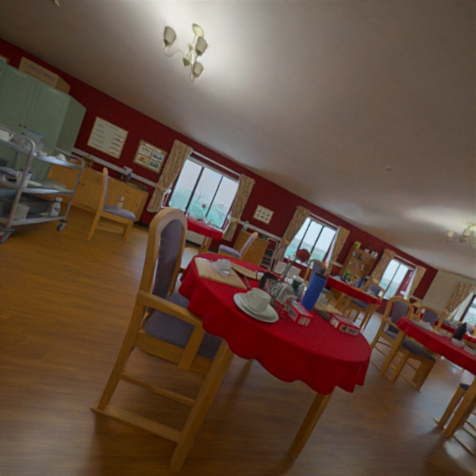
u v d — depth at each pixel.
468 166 1.746
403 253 6.632
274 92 1.875
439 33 0.980
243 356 0.631
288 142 2.702
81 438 0.761
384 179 2.576
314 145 2.493
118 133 4.078
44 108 3.371
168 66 2.183
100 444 0.767
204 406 0.744
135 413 0.916
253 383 1.392
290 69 1.551
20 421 0.736
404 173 2.257
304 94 1.741
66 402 0.848
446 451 1.553
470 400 1.679
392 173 2.361
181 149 4.324
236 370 1.444
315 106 1.826
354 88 1.475
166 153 4.360
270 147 3.103
